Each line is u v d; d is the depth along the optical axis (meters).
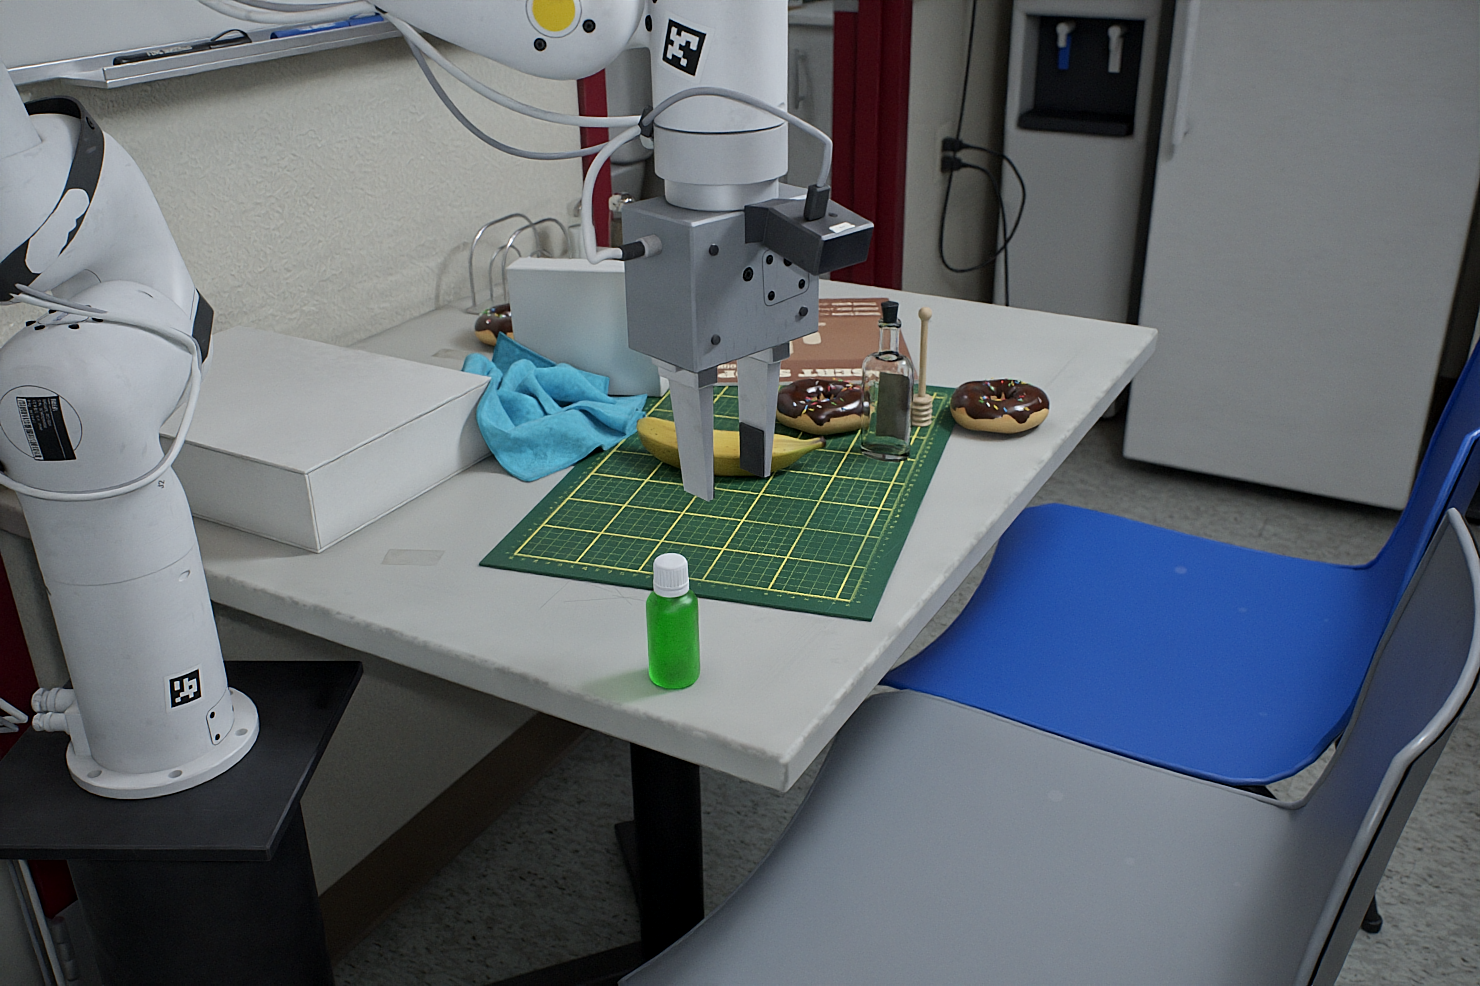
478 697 1.830
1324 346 2.587
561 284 1.293
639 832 1.524
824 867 1.147
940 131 2.848
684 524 1.079
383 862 1.718
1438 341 2.487
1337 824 1.049
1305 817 1.109
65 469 0.816
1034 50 2.973
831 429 1.219
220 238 1.308
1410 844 1.839
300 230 1.393
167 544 0.873
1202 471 2.803
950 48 2.814
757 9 0.713
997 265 3.119
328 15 0.683
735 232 0.760
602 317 1.298
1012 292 3.124
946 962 1.053
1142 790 1.210
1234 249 2.598
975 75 2.971
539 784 1.978
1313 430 2.658
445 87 1.535
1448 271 2.432
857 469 1.168
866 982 1.027
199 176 1.272
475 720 1.835
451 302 1.618
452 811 1.825
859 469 1.168
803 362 1.396
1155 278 2.693
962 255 3.133
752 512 1.097
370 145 1.453
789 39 3.222
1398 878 1.780
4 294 0.779
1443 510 1.103
